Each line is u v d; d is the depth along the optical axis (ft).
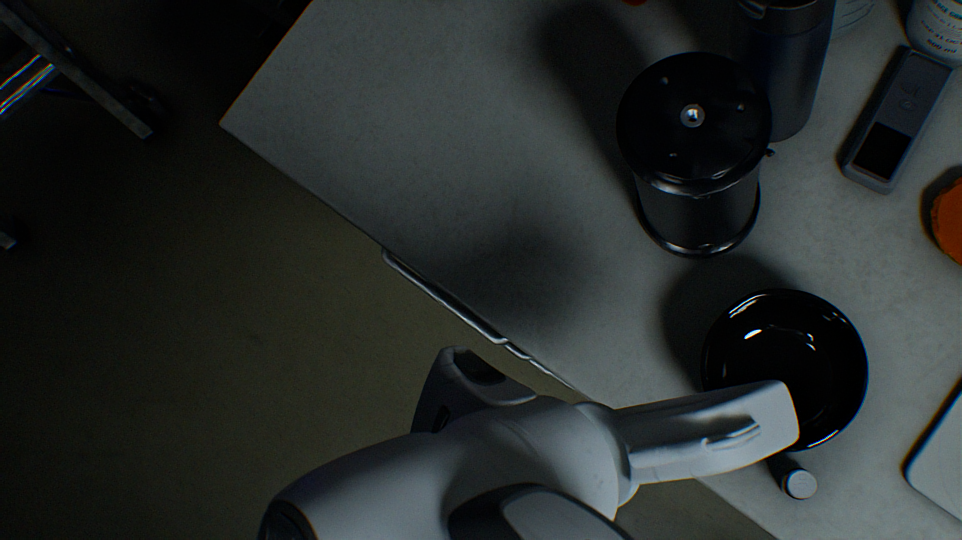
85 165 6.611
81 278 6.414
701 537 5.075
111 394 6.160
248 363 5.962
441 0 2.917
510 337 2.633
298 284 5.994
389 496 1.196
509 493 1.221
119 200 6.473
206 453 5.900
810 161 2.531
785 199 2.526
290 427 5.798
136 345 6.192
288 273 6.028
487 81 2.818
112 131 6.616
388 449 1.296
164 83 6.593
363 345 5.796
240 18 6.322
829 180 2.508
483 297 2.676
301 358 5.879
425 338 5.707
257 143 2.969
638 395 2.511
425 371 5.662
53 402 6.259
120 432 6.083
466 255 2.716
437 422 1.625
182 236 6.284
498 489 1.255
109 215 6.468
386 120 2.873
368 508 1.169
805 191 2.517
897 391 2.352
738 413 1.499
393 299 5.812
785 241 2.502
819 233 2.485
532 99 2.770
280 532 1.164
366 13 2.974
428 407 1.663
